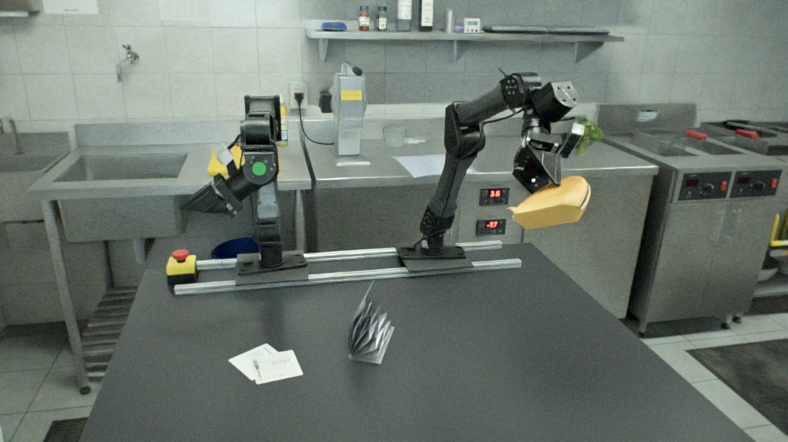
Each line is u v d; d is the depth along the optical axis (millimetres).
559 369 1194
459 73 2842
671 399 1110
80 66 2481
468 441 992
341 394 1102
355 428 1016
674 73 3087
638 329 2857
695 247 2650
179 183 2108
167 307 1393
